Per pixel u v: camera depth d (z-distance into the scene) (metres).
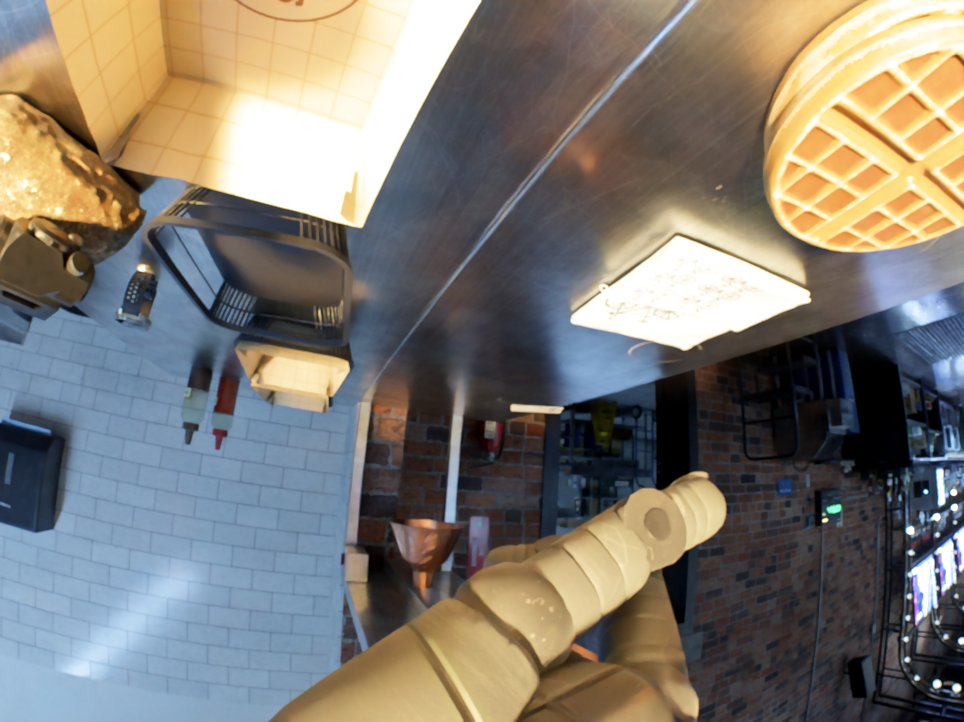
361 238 0.350
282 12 0.149
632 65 0.177
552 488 2.159
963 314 2.099
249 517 1.316
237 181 0.201
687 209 0.280
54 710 0.766
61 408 1.091
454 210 0.307
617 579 0.069
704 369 2.916
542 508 2.107
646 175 0.252
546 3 0.149
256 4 0.142
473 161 0.255
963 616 5.893
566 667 0.057
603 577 0.068
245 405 1.408
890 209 0.185
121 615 1.012
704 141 0.216
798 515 3.080
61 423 1.080
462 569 1.871
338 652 0.992
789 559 2.908
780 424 3.074
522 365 0.701
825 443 2.935
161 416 1.263
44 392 1.069
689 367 0.651
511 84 0.195
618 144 0.229
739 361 2.867
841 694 2.955
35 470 0.914
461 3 0.115
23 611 0.832
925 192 0.163
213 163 0.193
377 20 0.158
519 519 2.053
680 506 0.085
